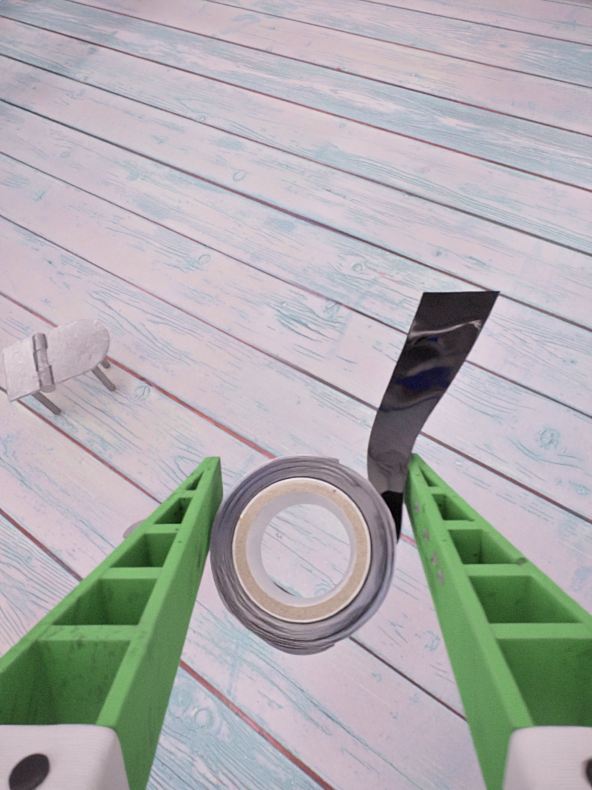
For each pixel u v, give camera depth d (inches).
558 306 16.08
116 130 23.34
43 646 3.21
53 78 26.11
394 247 18.04
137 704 2.92
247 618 4.63
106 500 14.88
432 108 21.33
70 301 18.74
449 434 14.54
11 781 2.35
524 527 13.11
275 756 11.48
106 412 16.30
